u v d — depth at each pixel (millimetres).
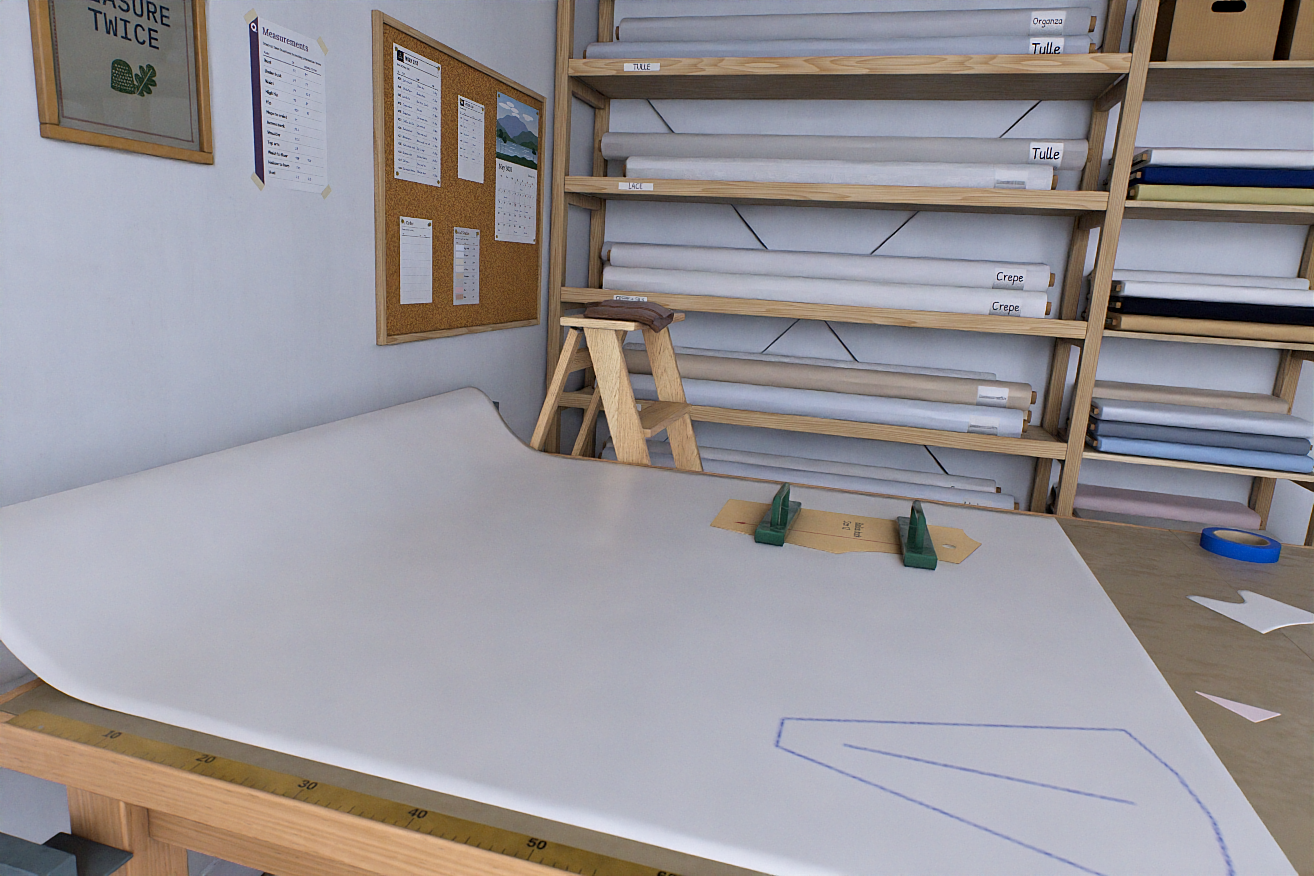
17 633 790
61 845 780
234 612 953
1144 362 2818
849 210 2990
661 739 753
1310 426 2342
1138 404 2521
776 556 1254
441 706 787
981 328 2515
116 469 1327
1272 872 624
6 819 1214
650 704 812
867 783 705
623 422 1855
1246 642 1041
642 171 2739
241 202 1517
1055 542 1401
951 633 1015
